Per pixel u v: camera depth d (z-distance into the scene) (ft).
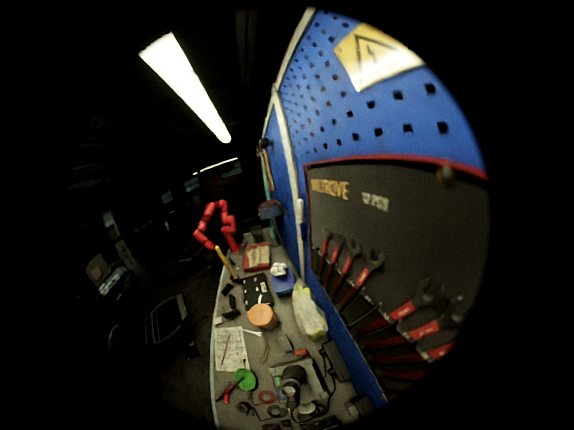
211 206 3.035
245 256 3.248
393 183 0.215
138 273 5.223
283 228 3.060
